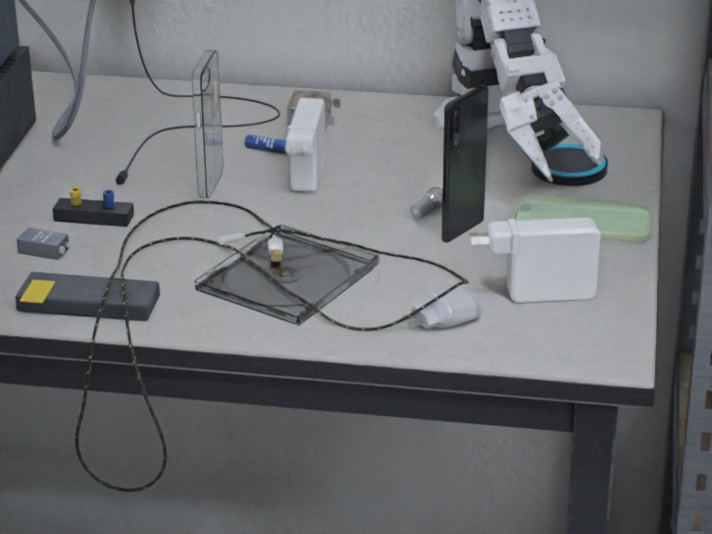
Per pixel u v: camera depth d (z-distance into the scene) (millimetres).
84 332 1689
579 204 1904
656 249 1824
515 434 2382
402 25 2123
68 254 1820
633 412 2336
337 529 2507
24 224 1877
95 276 1745
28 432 2511
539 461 2397
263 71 2181
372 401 1713
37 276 1746
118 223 1870
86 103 2142
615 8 2071
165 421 2463
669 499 2389
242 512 2520
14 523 2596
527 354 1652
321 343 1670
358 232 1858
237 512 2521
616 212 1892
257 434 2449
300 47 2158
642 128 2073
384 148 2031
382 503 2473
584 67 2113
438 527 2478
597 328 1691
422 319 1679
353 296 1745
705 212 1796
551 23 2092
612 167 1986
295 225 1872
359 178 1966
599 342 1669
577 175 1942
